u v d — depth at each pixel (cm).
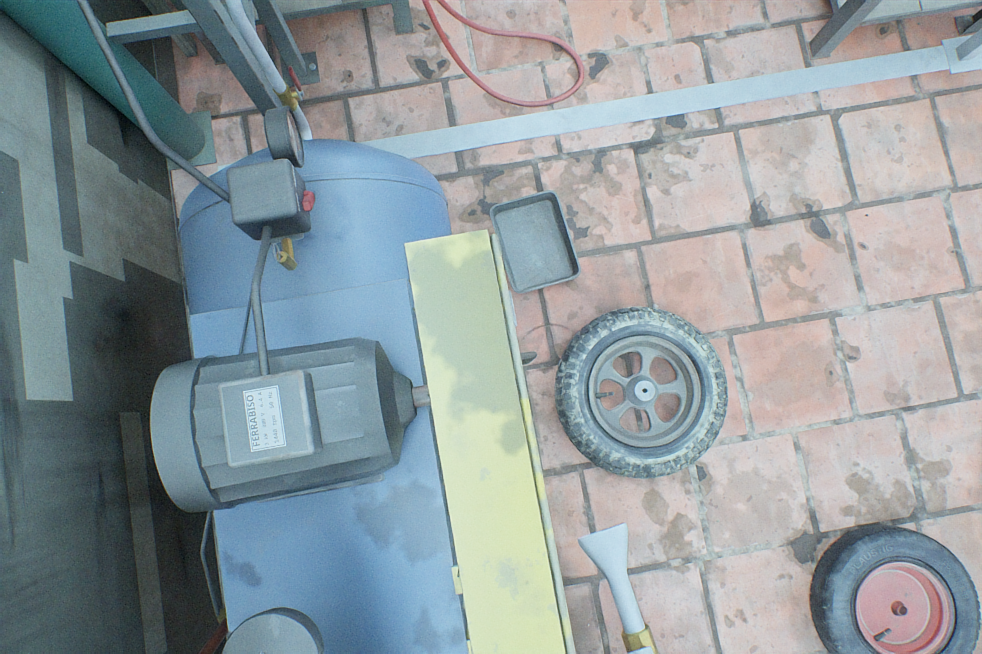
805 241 184.3
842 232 184.6
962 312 181.8
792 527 174.8
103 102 155.6
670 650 171.1
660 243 184.4
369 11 192.8
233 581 101.5
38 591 105.4
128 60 145.8
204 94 189.9
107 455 131.5
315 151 114.5
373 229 113.8
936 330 181.2
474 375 69.9
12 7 117.2
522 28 192.2
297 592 101.2
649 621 172.0
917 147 187.6
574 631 171.7
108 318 140.9
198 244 117.0
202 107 189.4
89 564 119.6
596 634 171.6
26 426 109.3
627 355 180.7
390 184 117.6
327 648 100.2
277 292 109.4
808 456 177.2
